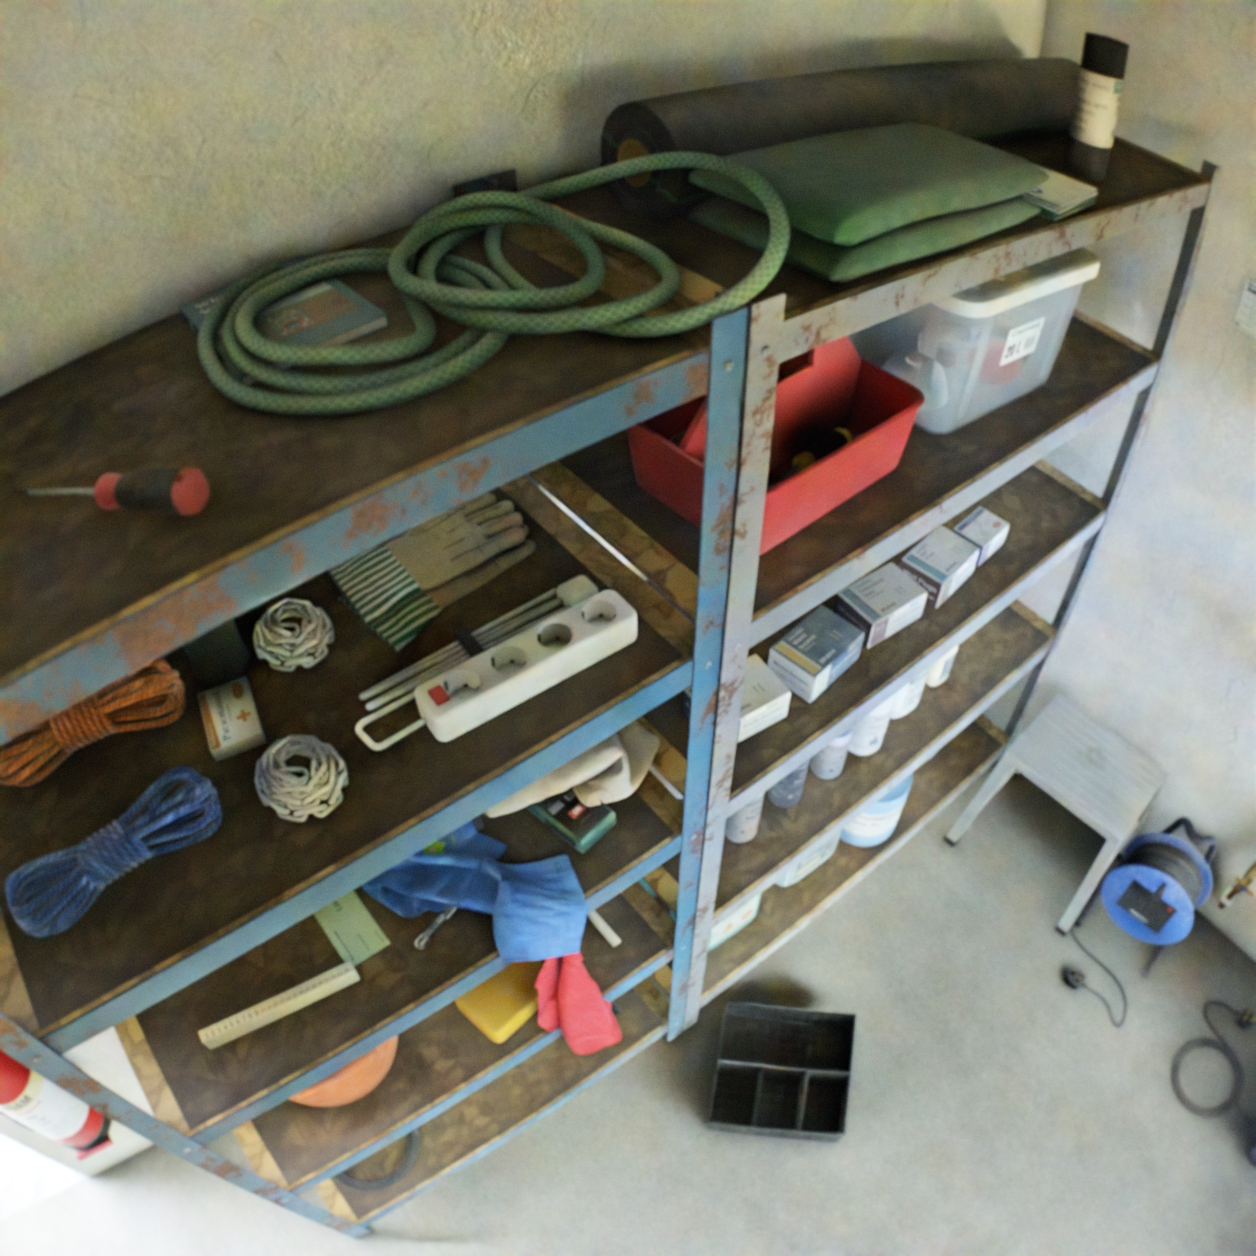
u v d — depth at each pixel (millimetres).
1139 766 2050
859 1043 1990
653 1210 1715
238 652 1018
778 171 868
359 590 1092
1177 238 1498
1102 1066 1894
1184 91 1316
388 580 1107
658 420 1265
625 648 1065
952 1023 2012
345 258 866
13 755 930
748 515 955
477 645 1044
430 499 678
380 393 704
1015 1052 1945
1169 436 1730
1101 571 2043
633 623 1048
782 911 2117
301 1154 1302
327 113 846
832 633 1519
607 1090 1918
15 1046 671
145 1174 1661
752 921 2100
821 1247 1642
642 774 1382
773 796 1812
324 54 799
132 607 561
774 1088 1917
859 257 850
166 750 949
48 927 735
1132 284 1635
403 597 1090
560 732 982
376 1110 1373
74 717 898
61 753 912
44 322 770
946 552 1660
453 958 1183
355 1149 1320
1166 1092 1820
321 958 1171
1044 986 2062
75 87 649
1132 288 1640
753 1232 1674
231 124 784
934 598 1636
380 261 872
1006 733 2475
